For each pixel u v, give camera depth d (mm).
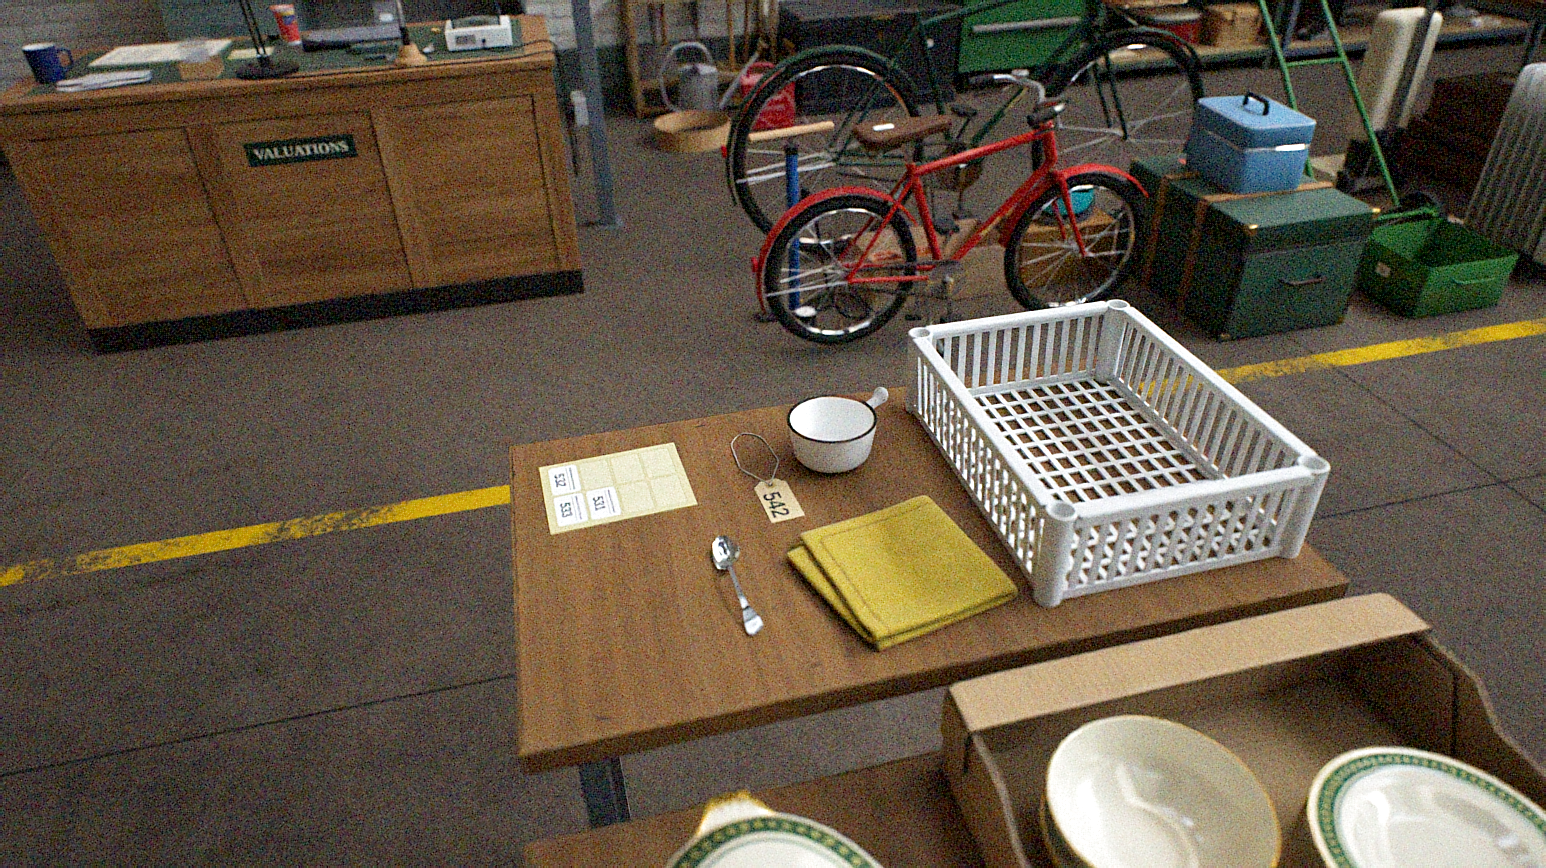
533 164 3053
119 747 1777
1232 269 2793
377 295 3150
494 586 2106
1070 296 3182
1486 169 3236
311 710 1835
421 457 2523
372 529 2282
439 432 2619
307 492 2411
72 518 2352
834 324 3069
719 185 4159
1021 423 1113
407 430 2632
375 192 2986
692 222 3818
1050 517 823
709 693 802
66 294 3432
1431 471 2344
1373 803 716
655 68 4964
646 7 5025
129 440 2633
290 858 1580
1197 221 2901
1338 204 2813
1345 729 844
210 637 2003
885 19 4792
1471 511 2216
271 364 2962
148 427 2685
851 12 4809
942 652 831
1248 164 2823
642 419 2643
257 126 2813
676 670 824
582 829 1608
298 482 2448
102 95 2678
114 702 1866
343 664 1930
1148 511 835
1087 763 751
